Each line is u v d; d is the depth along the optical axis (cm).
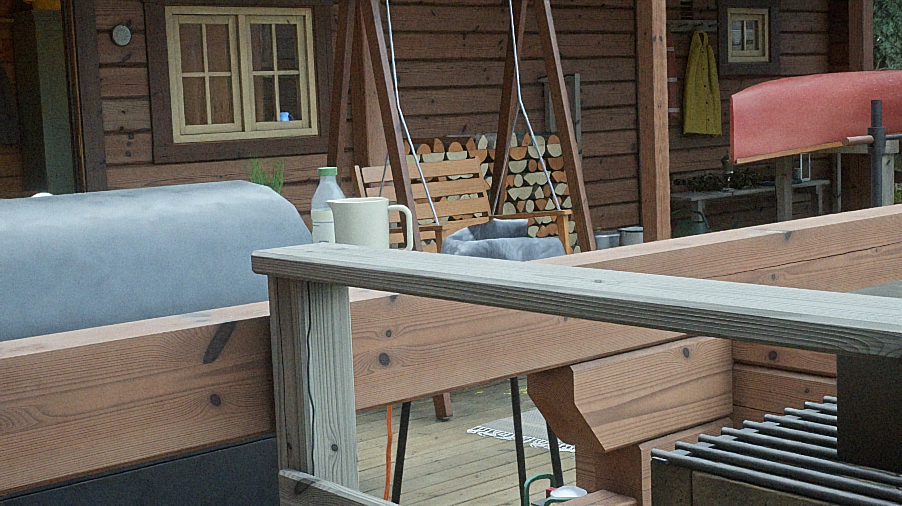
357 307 183.7
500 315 201.7
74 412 157.2
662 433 228.8
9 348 157.3
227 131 690.2
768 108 658.0
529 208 784.5
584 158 866.9
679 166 926.8
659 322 117.3
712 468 136.9
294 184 718.0
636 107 894.0
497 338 201.5
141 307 202.9
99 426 159.4
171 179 668.0
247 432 173.2
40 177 933.3
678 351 230.0
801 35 1011.6
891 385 130.5
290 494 167.8
